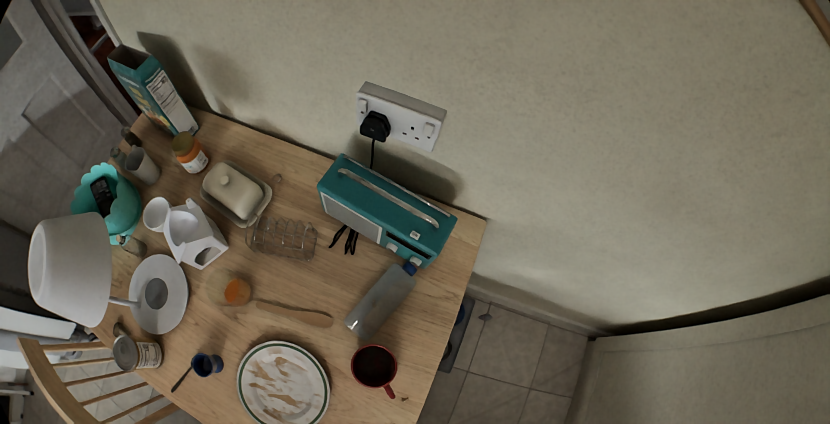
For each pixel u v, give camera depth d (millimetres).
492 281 1214
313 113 626
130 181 640
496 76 397
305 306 621
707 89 257
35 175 755
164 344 524
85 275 279
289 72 527
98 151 1162
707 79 248
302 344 591
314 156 750
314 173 733
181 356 525
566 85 363
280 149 743
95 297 293
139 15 448
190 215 542
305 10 385
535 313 1392
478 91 433
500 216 737
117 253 568
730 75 224
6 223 654
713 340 651
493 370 1323
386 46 413
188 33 483
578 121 406
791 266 387
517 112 441
